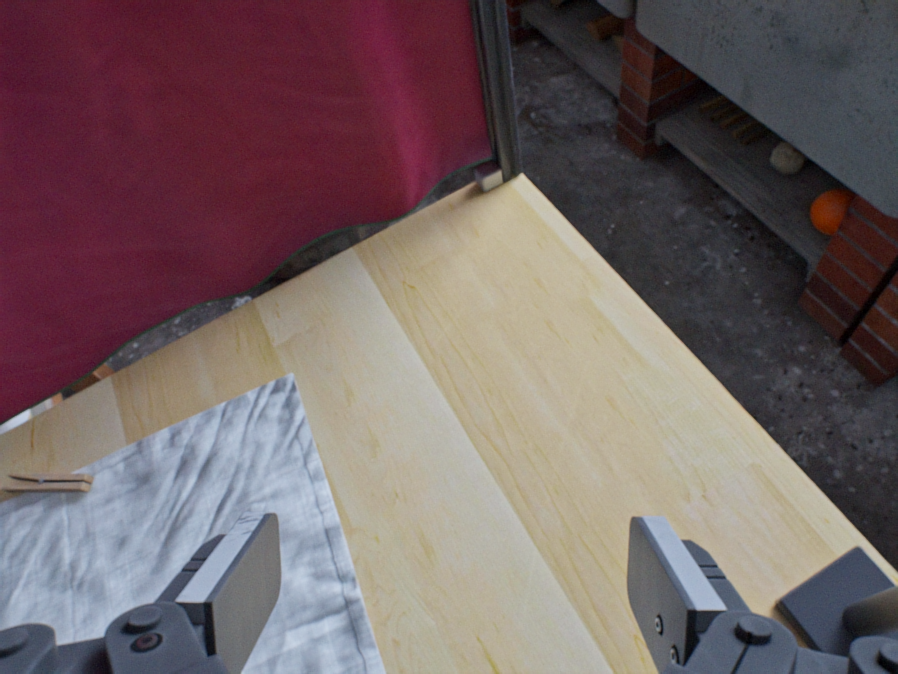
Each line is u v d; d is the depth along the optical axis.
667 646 0.113
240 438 0.476
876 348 1.211
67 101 0.372
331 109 0.464
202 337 0.536
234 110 0.442
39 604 0.433
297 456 0.459
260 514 0.138
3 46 0.339
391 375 0.483
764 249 1.495
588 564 0.386
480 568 0.396
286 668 0.383
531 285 0.505
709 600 0.105
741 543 0.377
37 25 0.334
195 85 0.412
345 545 0.418
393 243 0.555
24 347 0.480
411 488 0.432
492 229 0.543
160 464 0.476
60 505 0.472
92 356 0.527
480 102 0.533
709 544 0.380
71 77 0.361
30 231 0.428
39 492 0.479
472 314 0.500
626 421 0.430
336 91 0.452
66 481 0.475
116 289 0.500
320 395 0.485
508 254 0.525
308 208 0.540
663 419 0.426
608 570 0.382
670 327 1.428
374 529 0.421
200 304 0.554
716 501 0.392
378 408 0.470
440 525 0.415
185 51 0.395
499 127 0.515
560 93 1.920
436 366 0.480
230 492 0.453
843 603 0.341
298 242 0.561
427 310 0.510
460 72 0.502
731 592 0.114
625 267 1.537
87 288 0.485
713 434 0.415
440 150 0.556
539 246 0.524
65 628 0.421
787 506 0.383
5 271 0.435
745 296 1.437
